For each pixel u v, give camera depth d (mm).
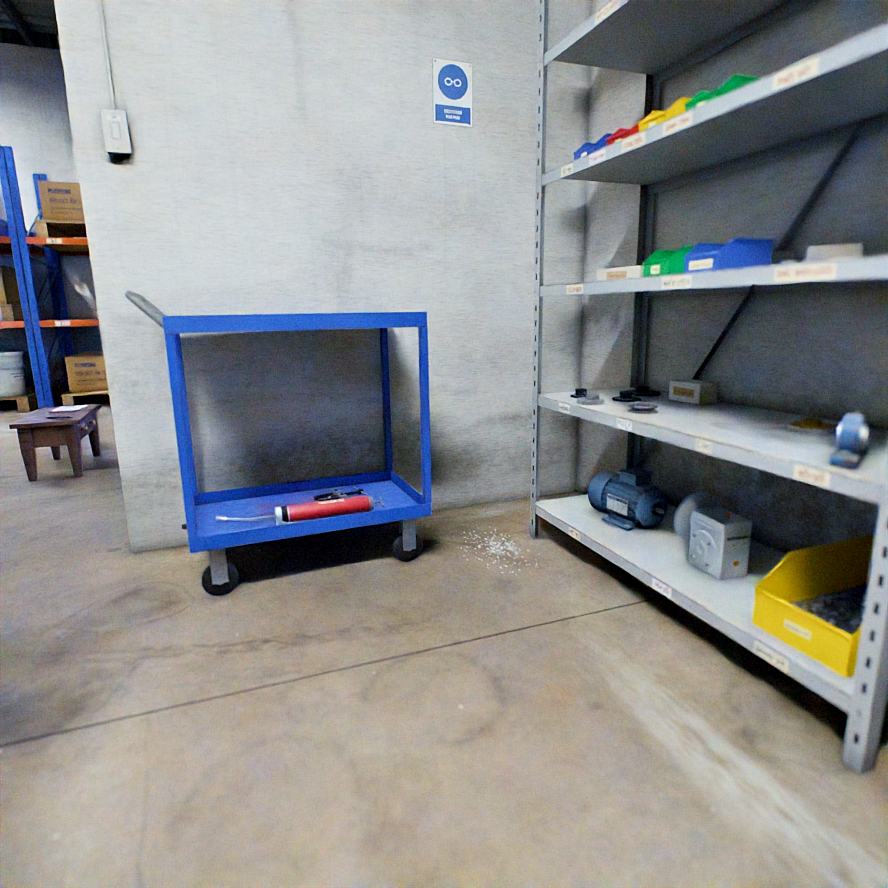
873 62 1016
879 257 920
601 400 1772
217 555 1671
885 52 976
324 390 2159
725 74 1692
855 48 926
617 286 1533
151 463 2000
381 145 2061
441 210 2180
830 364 1475
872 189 1345
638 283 1455
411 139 2093
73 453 2974
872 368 1380
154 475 2010
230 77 1861
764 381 1662
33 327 4954
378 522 1813
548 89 2235
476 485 2460
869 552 1363
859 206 1375
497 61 2146
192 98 1836
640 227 2030
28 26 5306
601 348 2368
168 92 1810
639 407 1614
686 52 1762
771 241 1344
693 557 1541
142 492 2007
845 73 1062
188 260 1920
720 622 1301
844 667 1080
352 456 2245
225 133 1886
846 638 1072
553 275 2395
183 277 1924
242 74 1871
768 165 1587
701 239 1830
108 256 1839
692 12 1523
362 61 1987
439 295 2241
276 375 2089
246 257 1979
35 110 5521
